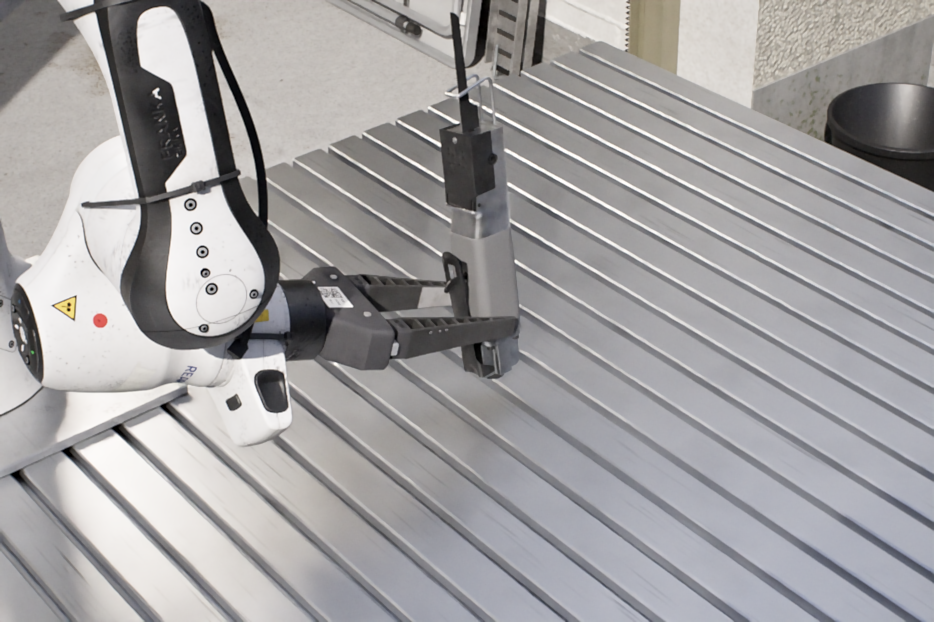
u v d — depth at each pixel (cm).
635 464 124.3
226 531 120.6
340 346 118.3
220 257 99.0
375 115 372.7
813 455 126.1
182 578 115.2
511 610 111.7
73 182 108.6
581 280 146.0
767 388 131.9
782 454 124.9
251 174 351.1
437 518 119.8
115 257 101.7
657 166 163.0
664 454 126.4
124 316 108.4
